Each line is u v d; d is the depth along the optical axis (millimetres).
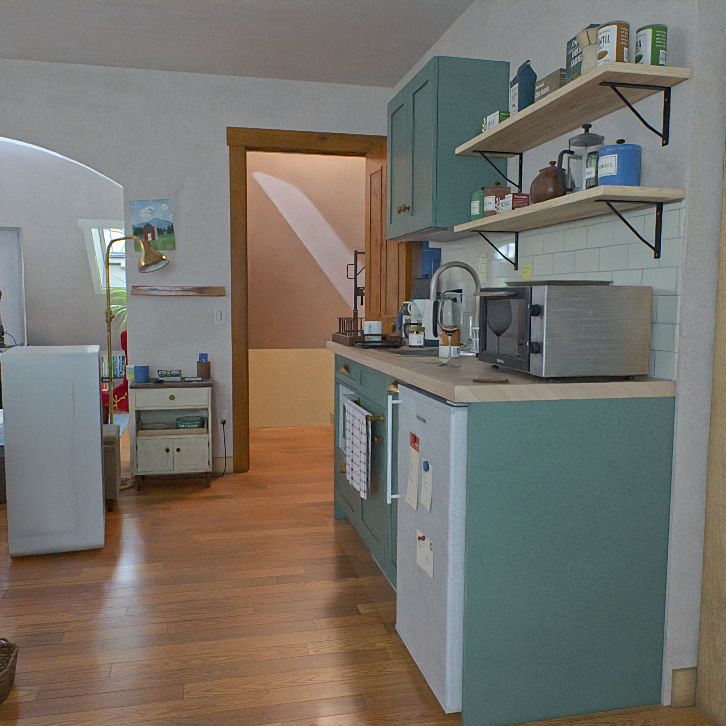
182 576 2844
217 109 4306
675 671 1942
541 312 1805
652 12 1960
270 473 4516
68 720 1874
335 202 6052
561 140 2459
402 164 3251
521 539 1822
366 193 4520
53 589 2711
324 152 4500
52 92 4092
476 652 1824
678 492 1904
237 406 4484
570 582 1867
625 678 1934
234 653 2232
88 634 2352
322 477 4423
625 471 1873
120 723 1863
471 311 3270
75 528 3043
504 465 1792
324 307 7215
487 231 2744
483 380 1814
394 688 2038
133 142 4216
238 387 4474
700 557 1940
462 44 3355
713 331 1882
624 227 2087
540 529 1832
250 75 4299
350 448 2891
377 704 1957
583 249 2311
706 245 1852
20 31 3606
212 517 3608
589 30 1901
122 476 4418
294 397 7789
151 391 4029
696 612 1954
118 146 4199
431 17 3394
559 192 2158
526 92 2381
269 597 2650
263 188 5813
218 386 4464
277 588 2733
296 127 4422
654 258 1944
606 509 1871
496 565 1813
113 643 2292
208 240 4366
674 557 1921
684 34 1833
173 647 2268
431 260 3684
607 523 1875
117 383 7355
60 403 2978
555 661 1879
